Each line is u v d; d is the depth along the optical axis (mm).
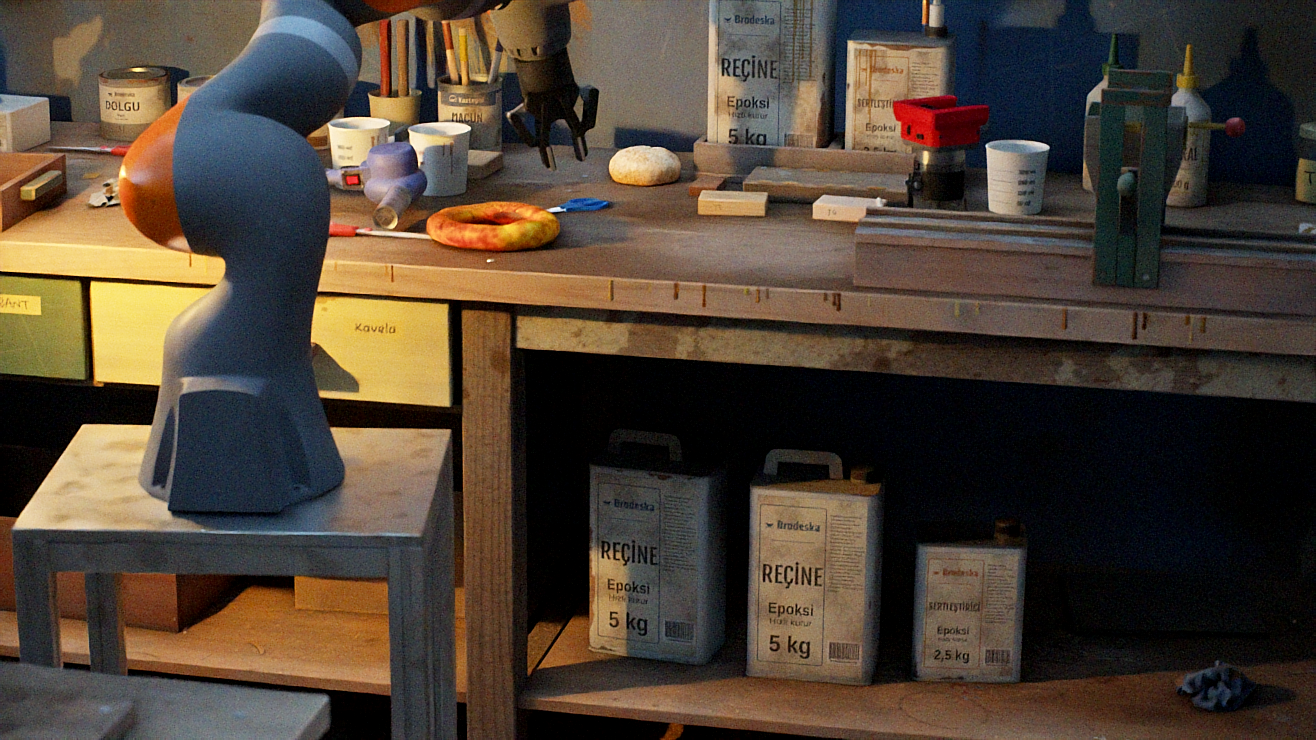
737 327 3586
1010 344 3513
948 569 3828
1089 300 3477
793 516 3811
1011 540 3834
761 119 4087
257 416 3105
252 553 3097
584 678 3884
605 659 3951
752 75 4071
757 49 4058
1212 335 3423
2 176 4027
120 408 4704
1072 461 4365
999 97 4223
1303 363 3437
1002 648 3856
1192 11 4120
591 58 4346
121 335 3766
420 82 4418
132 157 3141
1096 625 4053
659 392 4483
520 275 3599
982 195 4040
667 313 3572
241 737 2313
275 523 3115
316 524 3113
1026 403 4354
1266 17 4099
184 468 3126
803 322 3536
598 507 3912
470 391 3688
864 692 3842
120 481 3250
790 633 3862
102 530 3091
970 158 4260
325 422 3248
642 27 4313
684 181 4113
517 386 3699
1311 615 4120
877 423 4417
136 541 3094
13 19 4540
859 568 3813
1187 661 3950
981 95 4228
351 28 3308
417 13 3576
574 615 4112
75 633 4025
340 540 3088
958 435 4394
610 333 3627
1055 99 4205
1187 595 4169
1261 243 3435
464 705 4302
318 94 3250
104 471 3284
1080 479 4371
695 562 3887
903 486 4438
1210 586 4206
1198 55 4138
